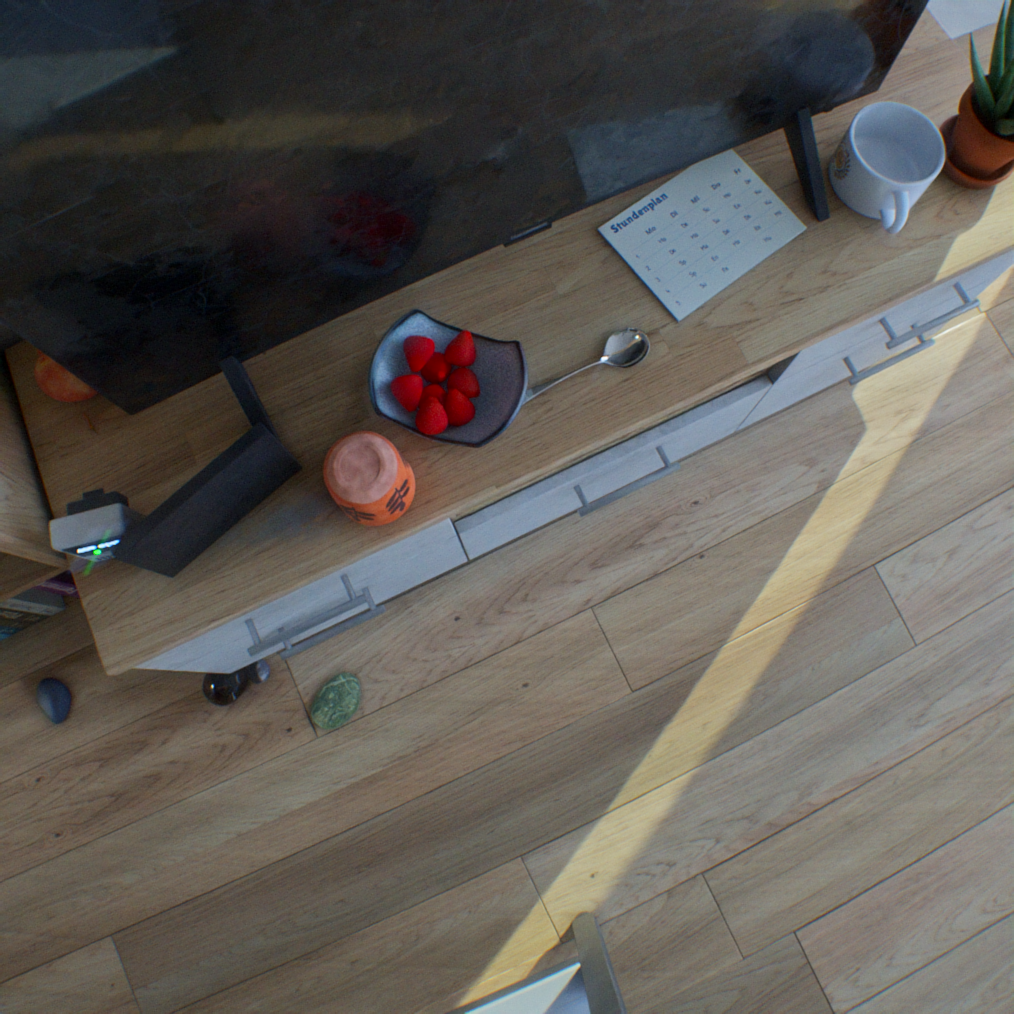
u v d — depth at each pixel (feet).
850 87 2.967
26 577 3.161
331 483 2.704
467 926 4.031
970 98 2.947
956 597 4.352
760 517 4.485
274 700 4.318
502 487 2.974
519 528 4.077
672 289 3.120
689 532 4.475
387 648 4.369
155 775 4.235
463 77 2.045
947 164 3.166
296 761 4.241
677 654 4.326
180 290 2.321
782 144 3.280
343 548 2.933
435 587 4.439
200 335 2.586
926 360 4.676
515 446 3.005
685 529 4.480
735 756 4.196
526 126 2.360
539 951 3.994
